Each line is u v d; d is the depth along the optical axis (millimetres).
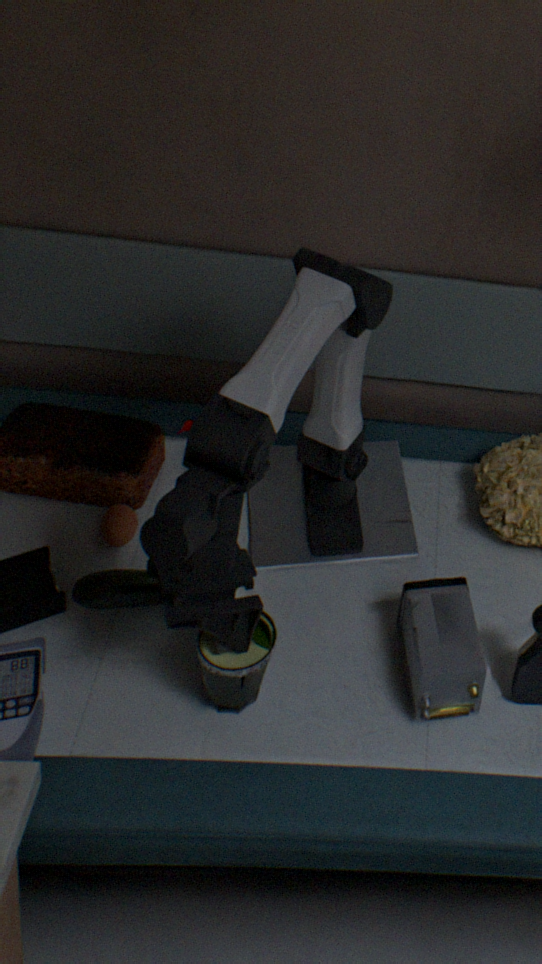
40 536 1599
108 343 1798
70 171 1640
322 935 1726
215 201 1676
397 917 1761
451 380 1870
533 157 1654
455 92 1591
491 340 1826
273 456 1761
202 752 1403
